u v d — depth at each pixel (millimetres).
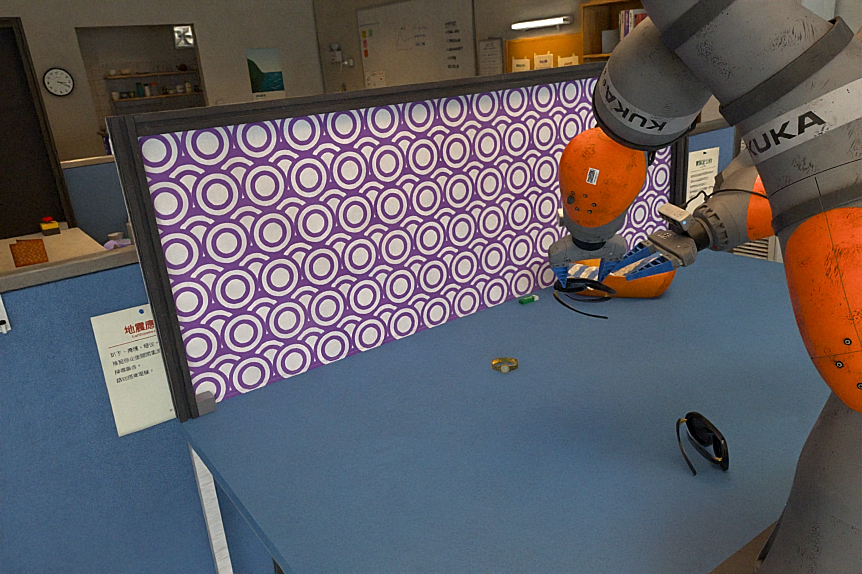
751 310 1772
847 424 745
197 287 1448
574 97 1965
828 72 635
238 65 7891
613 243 1187
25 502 1494
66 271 1440
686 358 1542
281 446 1329
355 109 1527
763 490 1084
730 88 684
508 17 5745
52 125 6922
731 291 1912
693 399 1367
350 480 1201
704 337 1639
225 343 1512
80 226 3489
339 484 1192
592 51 4905
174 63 9838
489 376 1537
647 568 946
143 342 1567
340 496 1159
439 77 6665
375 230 1673
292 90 8342
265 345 1570
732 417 1293
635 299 1915
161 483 1669
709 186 2814
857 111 632
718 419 1290
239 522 1823
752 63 654
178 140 1361
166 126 1305
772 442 1206
